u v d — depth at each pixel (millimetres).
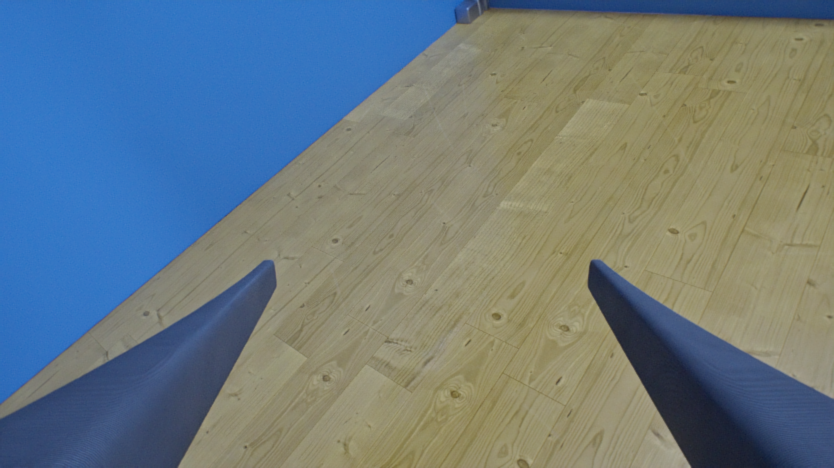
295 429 406
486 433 364
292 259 553
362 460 374
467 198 550
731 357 102
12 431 82
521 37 782
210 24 566
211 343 119
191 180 599
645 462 325
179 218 600
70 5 466
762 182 461
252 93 627
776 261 402
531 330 414
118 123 523
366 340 450
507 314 431
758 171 471
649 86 608
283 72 652
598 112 598
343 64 721
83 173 511
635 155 529
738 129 517
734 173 477
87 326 555
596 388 367
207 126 595
